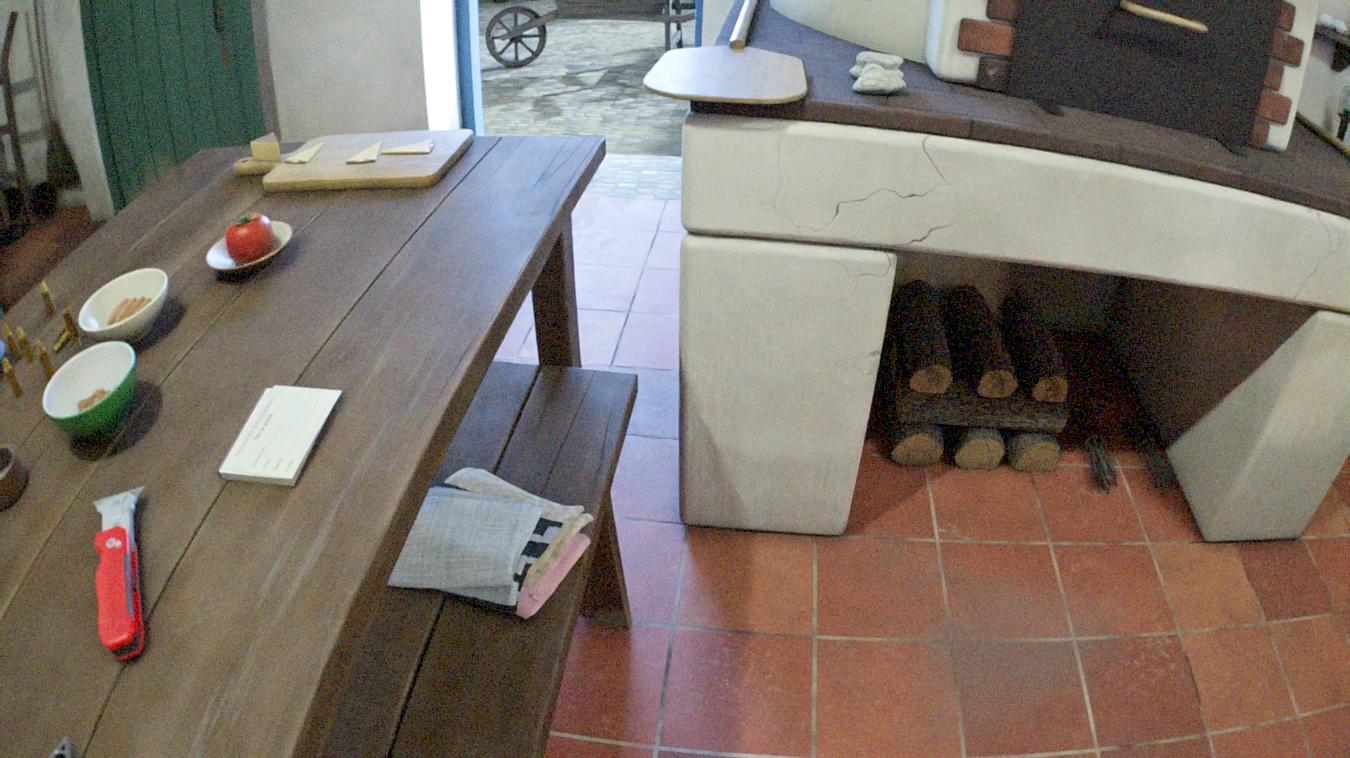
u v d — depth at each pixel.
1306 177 1.095
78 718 0.311
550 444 1.040
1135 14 1.063
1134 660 1.276
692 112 1.066
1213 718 1.147
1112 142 1.040
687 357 1.287
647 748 1.127
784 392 1.317
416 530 0.850
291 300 0.733
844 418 1.343
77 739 0.298
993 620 1.366
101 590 0.379
